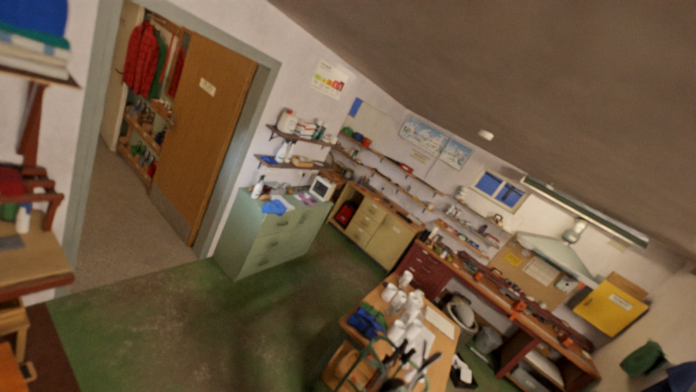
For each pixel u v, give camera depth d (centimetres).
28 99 117.6
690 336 232.5
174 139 272.0
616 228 269.5
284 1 141.9
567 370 323.5
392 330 189.8
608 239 317.5
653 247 299.1
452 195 402.6
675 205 107.6
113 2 121.4
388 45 112.1
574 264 306.6
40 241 129.2
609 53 42.5
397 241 402.0
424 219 425.8
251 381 194.8
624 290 299.1
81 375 154.1
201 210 258.4
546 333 307.7
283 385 203.3
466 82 101.8
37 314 167.7
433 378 180.3
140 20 294.2
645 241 263.4
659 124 54.9
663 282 296.7
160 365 176.4
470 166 387.9
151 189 301.7
